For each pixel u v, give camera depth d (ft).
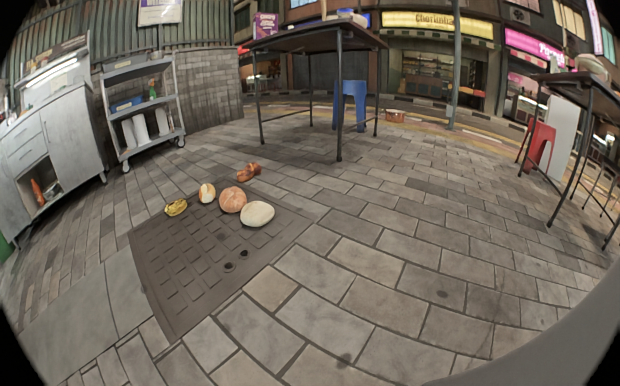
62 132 1.544
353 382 0.728
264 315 1.172
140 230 1.867
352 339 1.001
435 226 1.902
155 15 3.387
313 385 0.727
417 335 0.946
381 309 1.178
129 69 2.723
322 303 1.267
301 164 3.430
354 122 6.525
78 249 1.260
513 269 1.155
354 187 2.702
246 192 2.676
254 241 1.837
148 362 0.606
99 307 0.780
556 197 1.992
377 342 0.957
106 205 2.320
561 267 0.821
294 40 3.189
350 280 1.435
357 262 1.595
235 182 2.921
